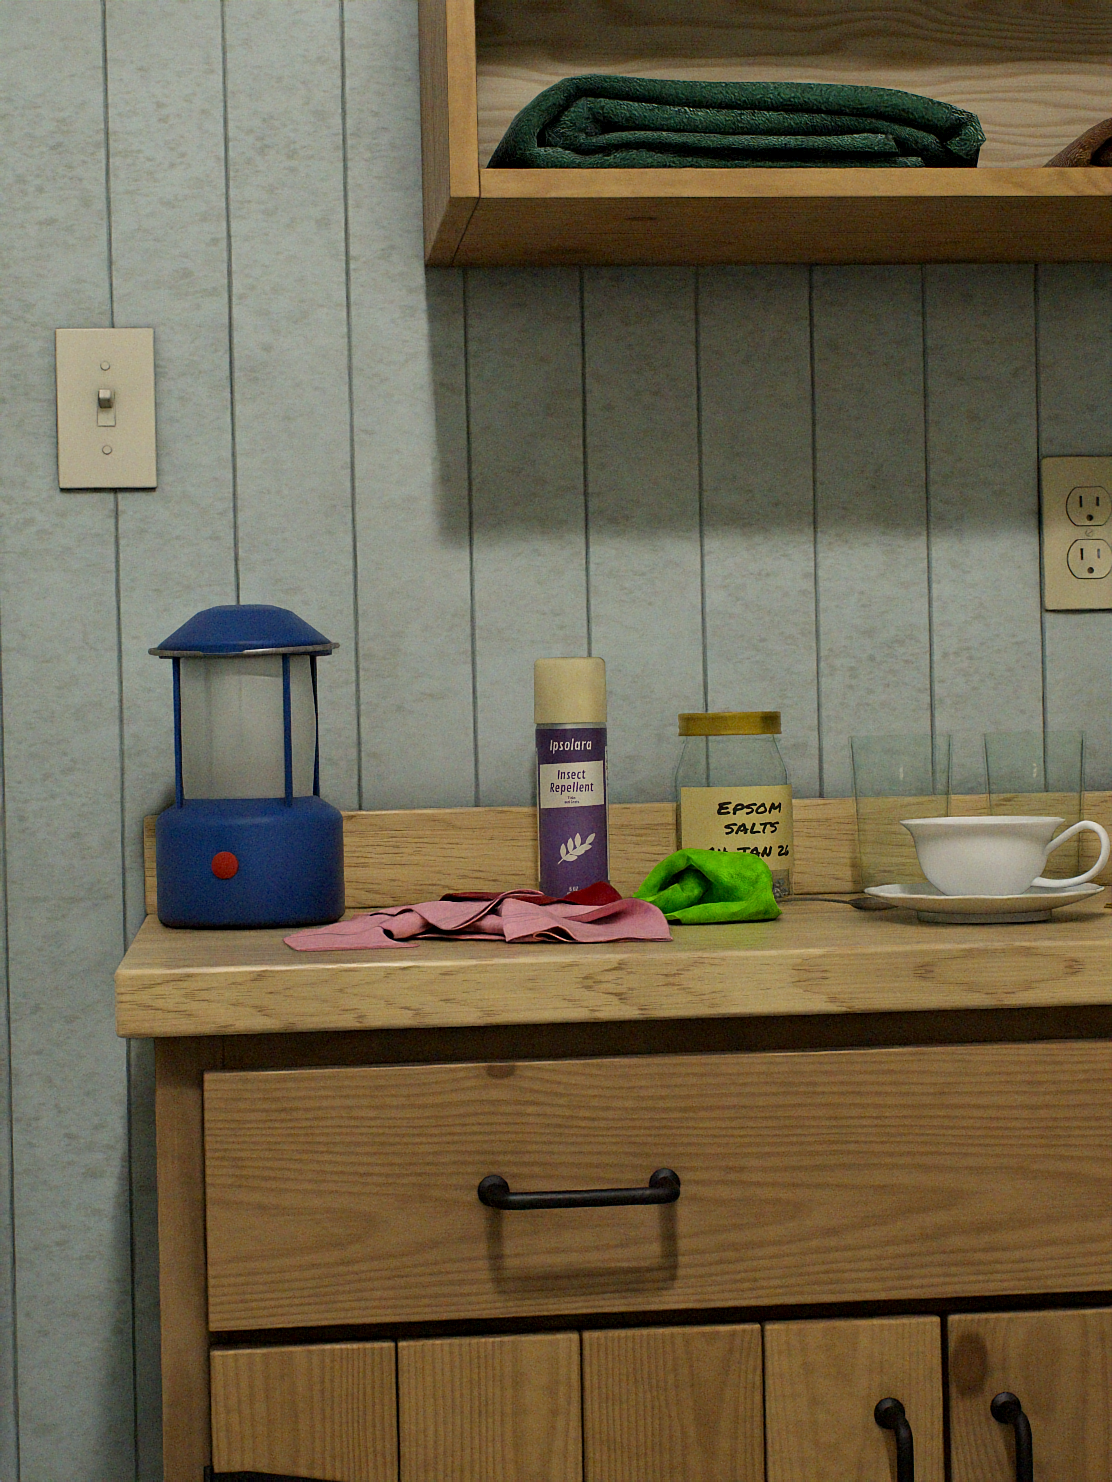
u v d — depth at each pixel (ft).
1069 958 5.103
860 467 6.654
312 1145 4.971
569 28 6.540
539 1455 5.017
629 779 6.596
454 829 6.480
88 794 6.459
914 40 6.629
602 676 6.262
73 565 6.454
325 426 6.515
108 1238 6.467
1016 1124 5.110
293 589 6.508
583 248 6.322
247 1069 4.995
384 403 6.530
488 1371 5.006
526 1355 5.014
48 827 6.449
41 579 6.446
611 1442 5.031
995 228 6.189
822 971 5.053
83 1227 6.461
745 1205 5.056
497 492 6.559
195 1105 5.014
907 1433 4.961
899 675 6.665
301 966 4.954
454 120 5.683
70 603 6.453
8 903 6.440
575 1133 5.022
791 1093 5.064
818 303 6.641
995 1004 5.089
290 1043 5.032
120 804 6.467
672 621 6.606
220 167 6.488
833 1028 5.139
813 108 5.840
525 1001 4.995
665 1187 4.918
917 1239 5.090
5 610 6.437
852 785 6.654
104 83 6.463
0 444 6.435
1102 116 6.679
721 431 6.617
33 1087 6.447
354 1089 4.979
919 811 6.599
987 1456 5.106
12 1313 6.446
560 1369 5.020
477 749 6.558
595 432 6.585
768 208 5.882
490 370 6.556
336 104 6.515
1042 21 6.662
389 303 6.531
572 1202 4.888
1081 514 6.687
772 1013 5.046
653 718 6.601
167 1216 5.009
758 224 6.069
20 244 6.439
